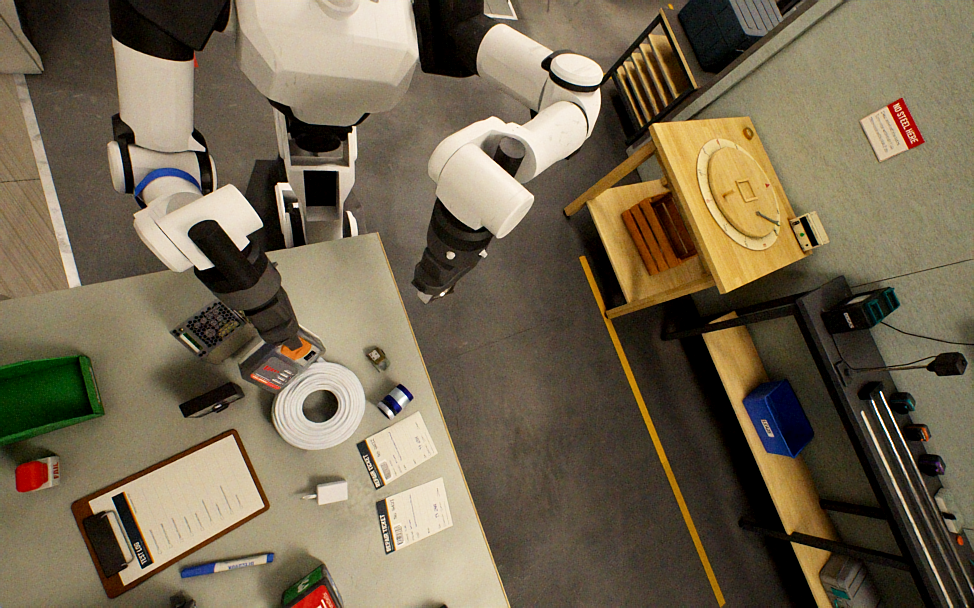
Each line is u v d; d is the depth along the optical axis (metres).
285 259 0.875
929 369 1.501
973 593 1.709
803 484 2.302
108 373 0.703
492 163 0.458
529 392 2.034
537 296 2.204
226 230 0.510
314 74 0.615
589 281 2.392
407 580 0.820
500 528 1.800
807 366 2.248
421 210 2.033
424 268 0.603
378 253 0.968
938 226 1.682
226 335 0.693
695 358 2.615
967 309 1.676
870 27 1.694
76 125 1.504
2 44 1.360
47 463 0.624
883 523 2.140
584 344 2.259
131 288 0.747
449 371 1.882
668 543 2.163
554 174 2.491
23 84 1.465
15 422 0.638
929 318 1.780
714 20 2.267
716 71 2.473
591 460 2.089
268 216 1.552
